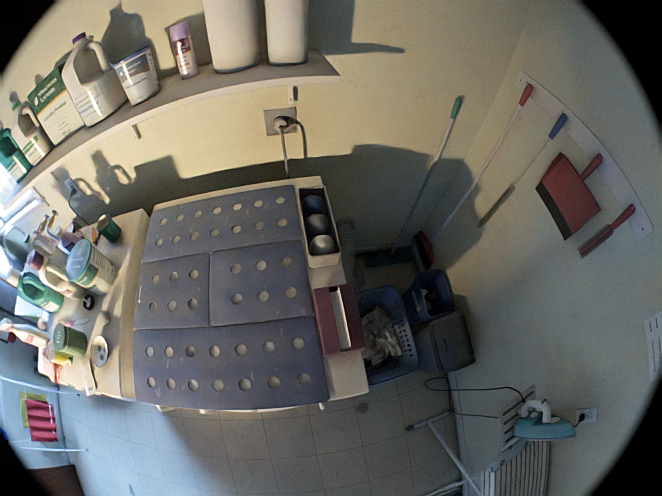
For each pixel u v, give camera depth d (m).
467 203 1.096
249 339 0.561
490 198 0.910
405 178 1.140
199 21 0.356
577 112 0.307
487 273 1.002
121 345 0.520
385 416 1.248
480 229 1.024
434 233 1.489
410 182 1.173
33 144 0.265
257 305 0.606
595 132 0.265
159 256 0.662
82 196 0.722
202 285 0.624
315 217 0.665
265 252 0.681
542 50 0.309
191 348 0.540
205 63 0.489
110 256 0.657
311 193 0.750
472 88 0.652
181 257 0.664
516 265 0.793
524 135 0.600
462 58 0.535
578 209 0.415
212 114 0.663
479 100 0.702
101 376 0.448
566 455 0.259
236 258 0.669
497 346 0.911
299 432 1.194
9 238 0.581
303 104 0.711
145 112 0.344
